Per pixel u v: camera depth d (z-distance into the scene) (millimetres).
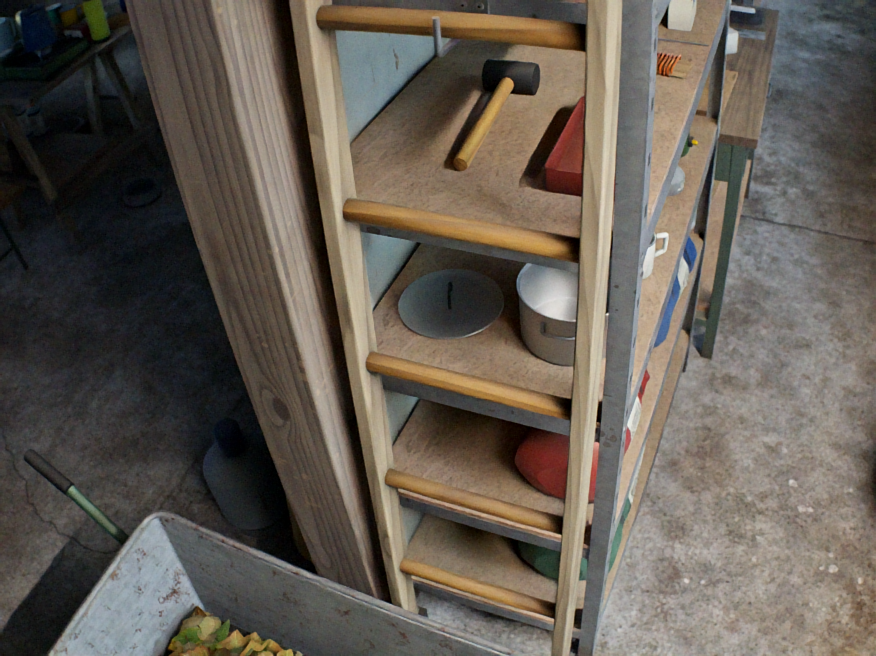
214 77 888
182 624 1539
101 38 3021
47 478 1684
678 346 2393
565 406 1115
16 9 6250
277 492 2114
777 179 3234
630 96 895
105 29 3014
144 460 2425
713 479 2199
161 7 847
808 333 2573
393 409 1736
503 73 1355
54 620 2013
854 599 1863
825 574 1931
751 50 2372
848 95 3754
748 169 2984
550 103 1354
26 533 2237
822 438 2255
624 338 1141
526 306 1346
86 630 1393
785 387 2415
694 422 2355
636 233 1017
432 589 1910
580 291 963
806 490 2132
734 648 1821
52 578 2117
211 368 2700
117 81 3451
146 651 1489
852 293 2693
